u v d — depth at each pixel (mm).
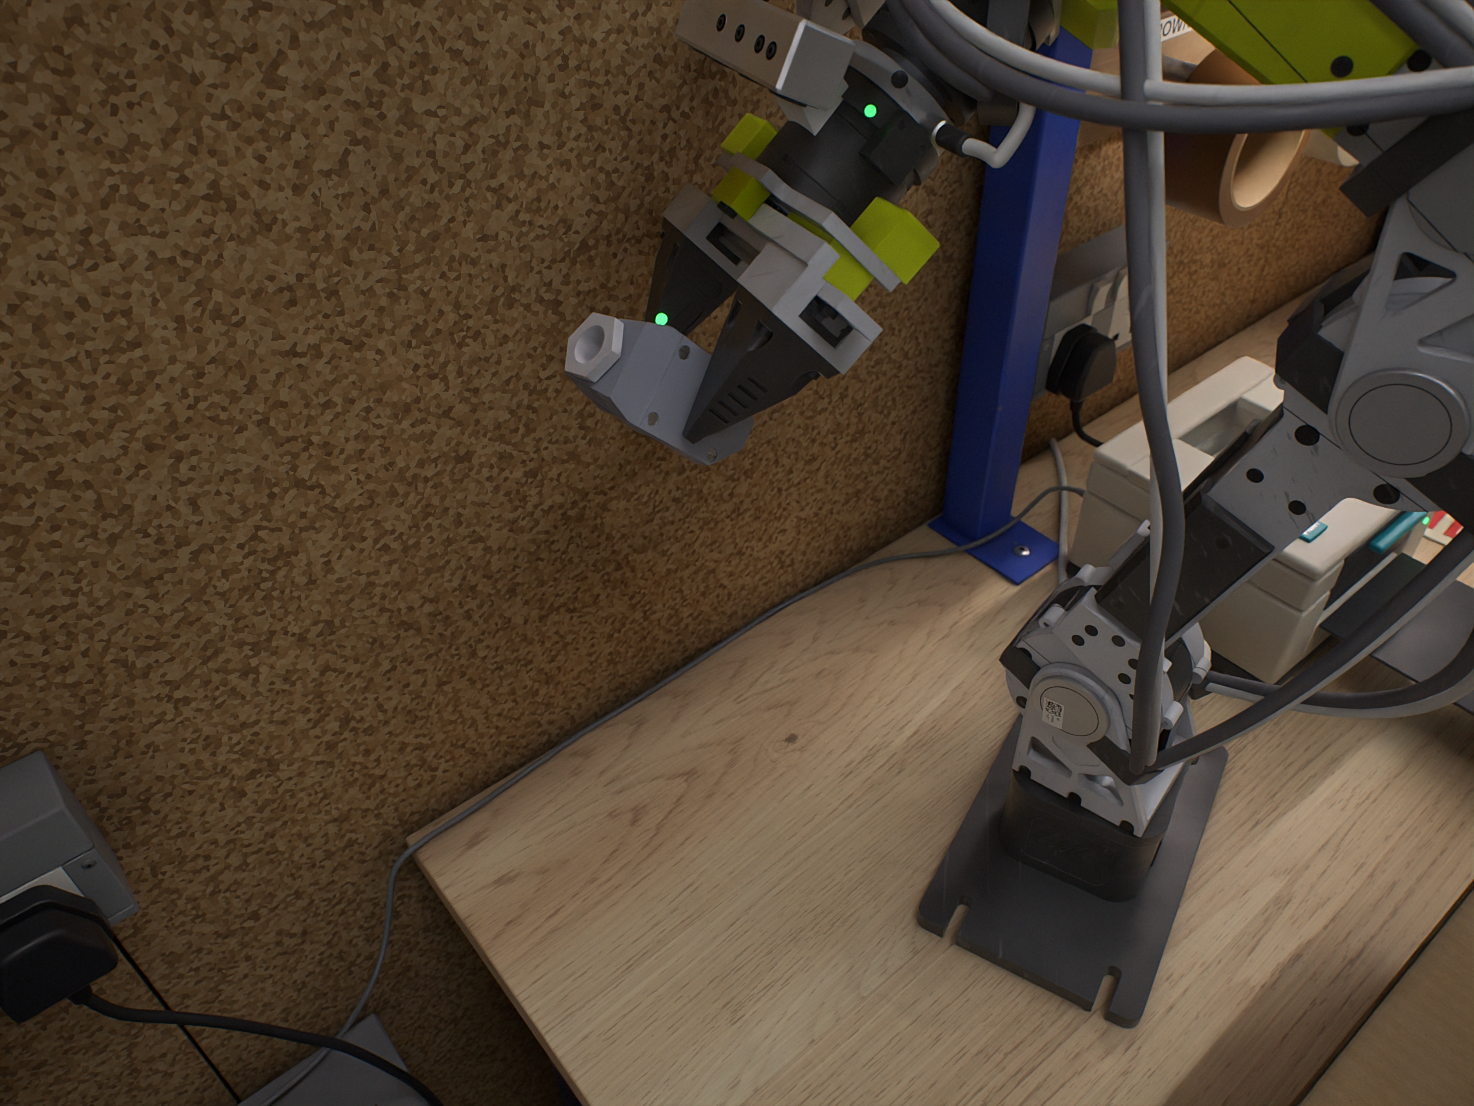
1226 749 724
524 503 618
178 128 412
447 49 461
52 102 382
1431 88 310
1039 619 578
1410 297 372
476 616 638
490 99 484
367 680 609
